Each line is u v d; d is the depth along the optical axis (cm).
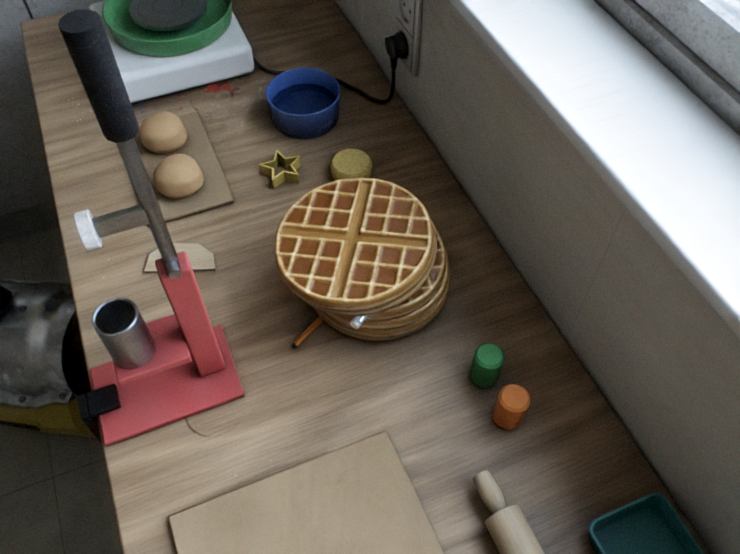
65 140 101.7
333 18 120.3
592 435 74.2
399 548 66.5
